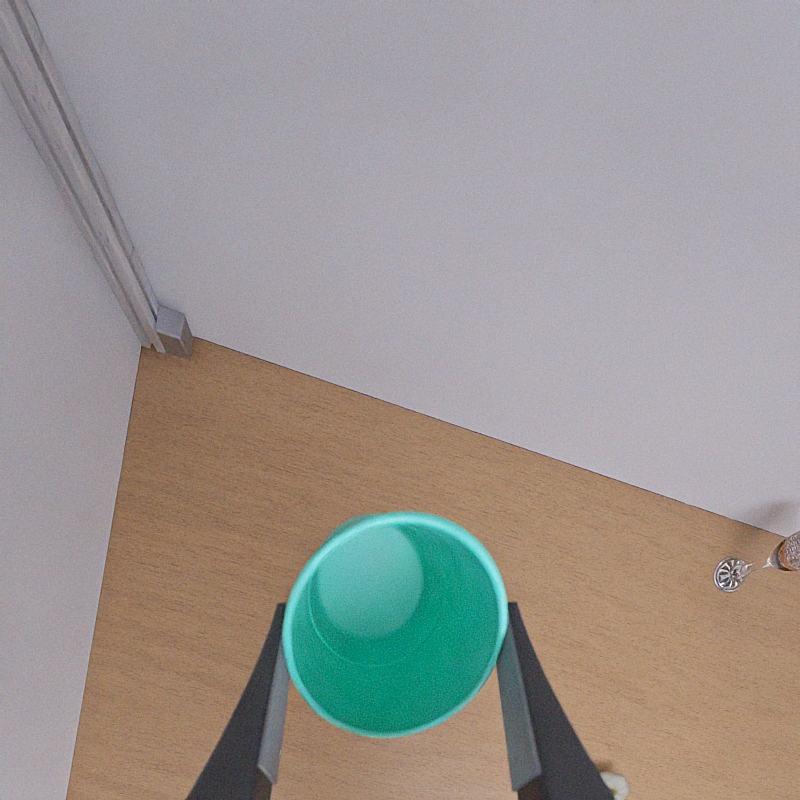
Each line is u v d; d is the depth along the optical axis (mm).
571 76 202
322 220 290
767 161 212
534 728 96
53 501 360
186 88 243
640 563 478
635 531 472
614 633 490
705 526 475
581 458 444
